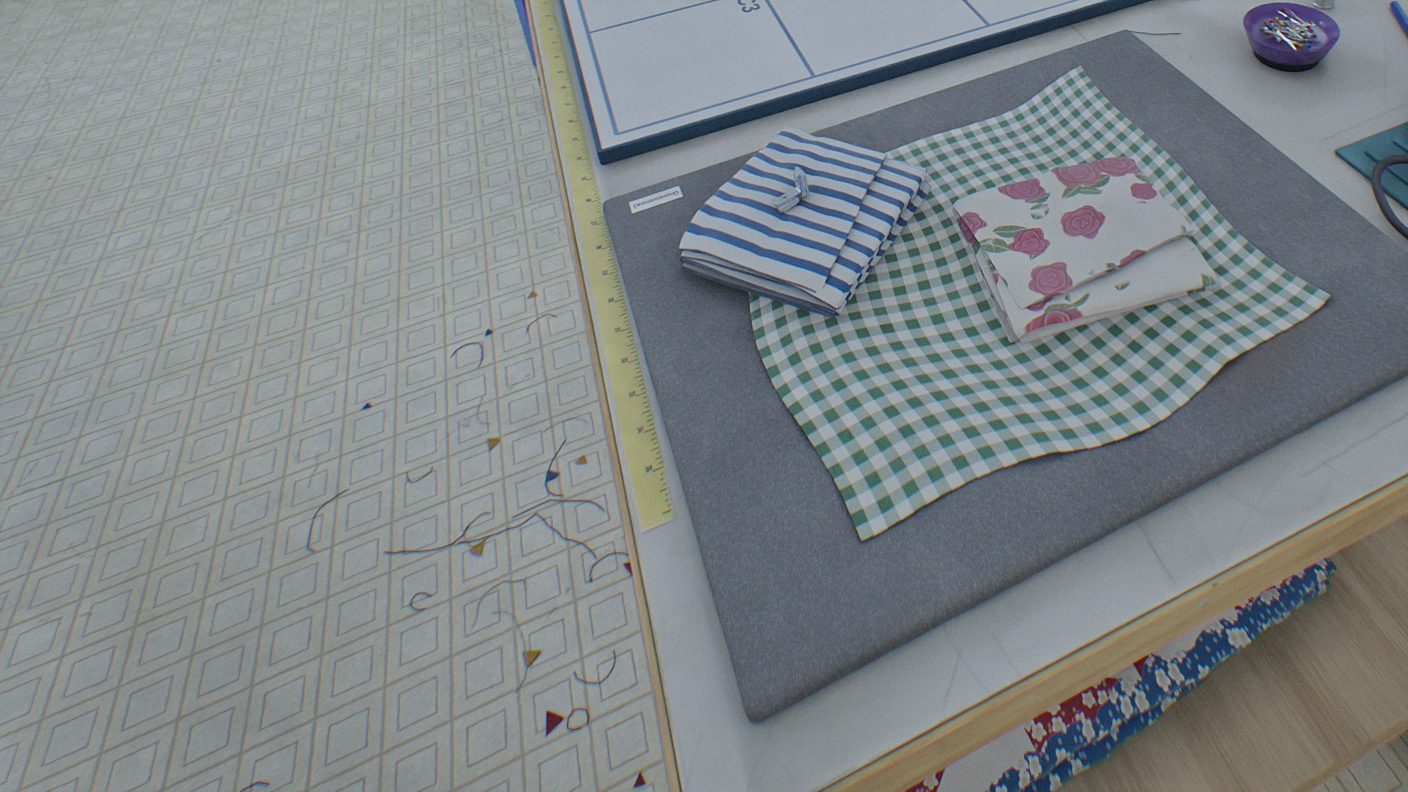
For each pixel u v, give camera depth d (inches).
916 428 20.24
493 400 59.82
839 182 24.98
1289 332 21.78
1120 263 22.68
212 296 68.56
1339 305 22.33
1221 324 21.98
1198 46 32.32
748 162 25.98
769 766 15.81
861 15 34.25
